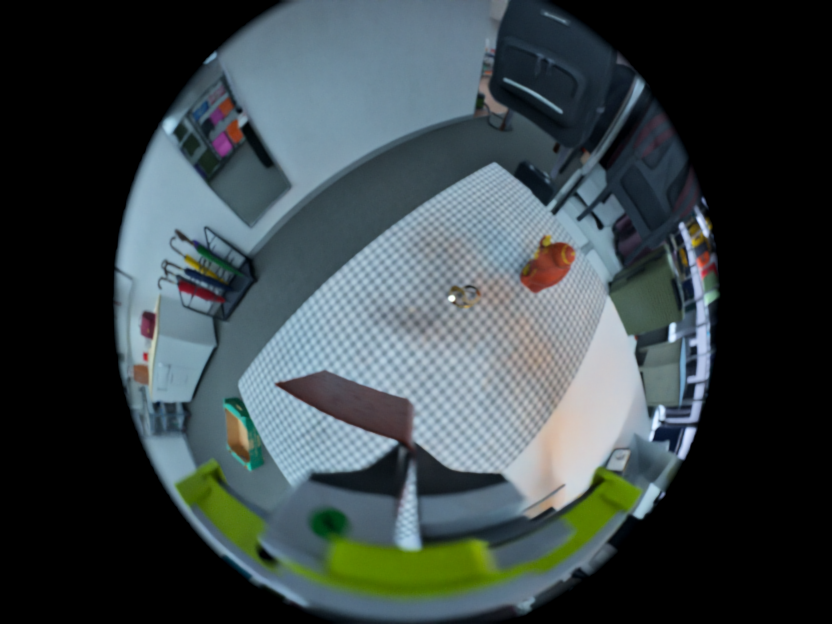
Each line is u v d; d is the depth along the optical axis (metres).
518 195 0.320
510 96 0.247
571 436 0.198
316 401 0.082
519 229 0.296
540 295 0.263
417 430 0.218
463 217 0.301
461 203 0.309
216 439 0.817
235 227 0.981
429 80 1.102
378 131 1.376
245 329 1.152
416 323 0.256
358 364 0.242
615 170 0.215
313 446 0.207
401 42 0.608
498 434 0.212
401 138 1.607
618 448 0.153
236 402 0.907
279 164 0.965
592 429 0.194
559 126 0.213
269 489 0.766
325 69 0.569
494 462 0.200
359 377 0.237
